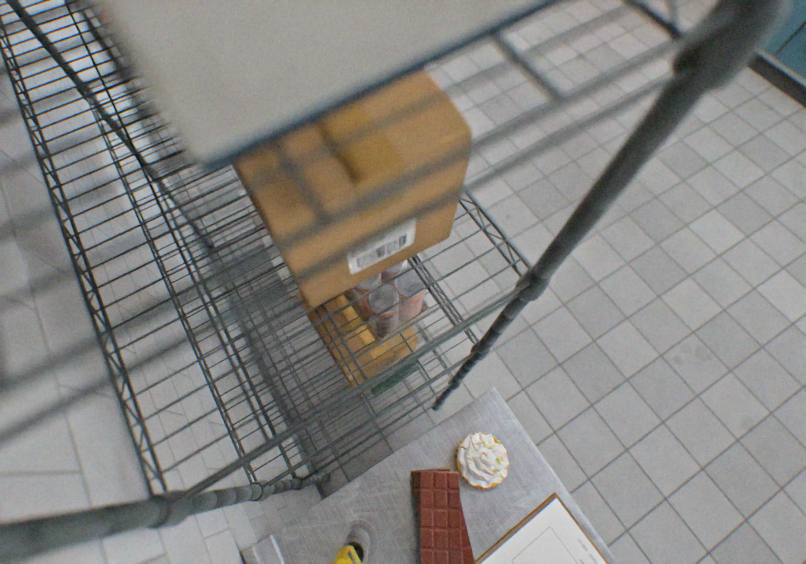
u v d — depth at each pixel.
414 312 0.799
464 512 0.725
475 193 2.101
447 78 2.438
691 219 2.023
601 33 2.582
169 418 0.643
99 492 0.409
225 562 0.571
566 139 0.219
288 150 0.362
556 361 1.747
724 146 2.205
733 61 0.227
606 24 2.615
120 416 0.515
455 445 0.770
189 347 0.933
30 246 0.528
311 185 0.346
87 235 0.719
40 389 0.407
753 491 1.541
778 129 2.247
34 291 0.152
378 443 1.624
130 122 0.185
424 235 0.500
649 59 0.197
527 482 0.743
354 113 0.379
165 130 2.300
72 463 0.395
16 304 0.441
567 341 1.782
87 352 0.143
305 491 1.267
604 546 0.702
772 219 2.017
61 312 0.514
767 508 1.518
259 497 0.729
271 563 0.655
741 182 2.109
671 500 1.531
